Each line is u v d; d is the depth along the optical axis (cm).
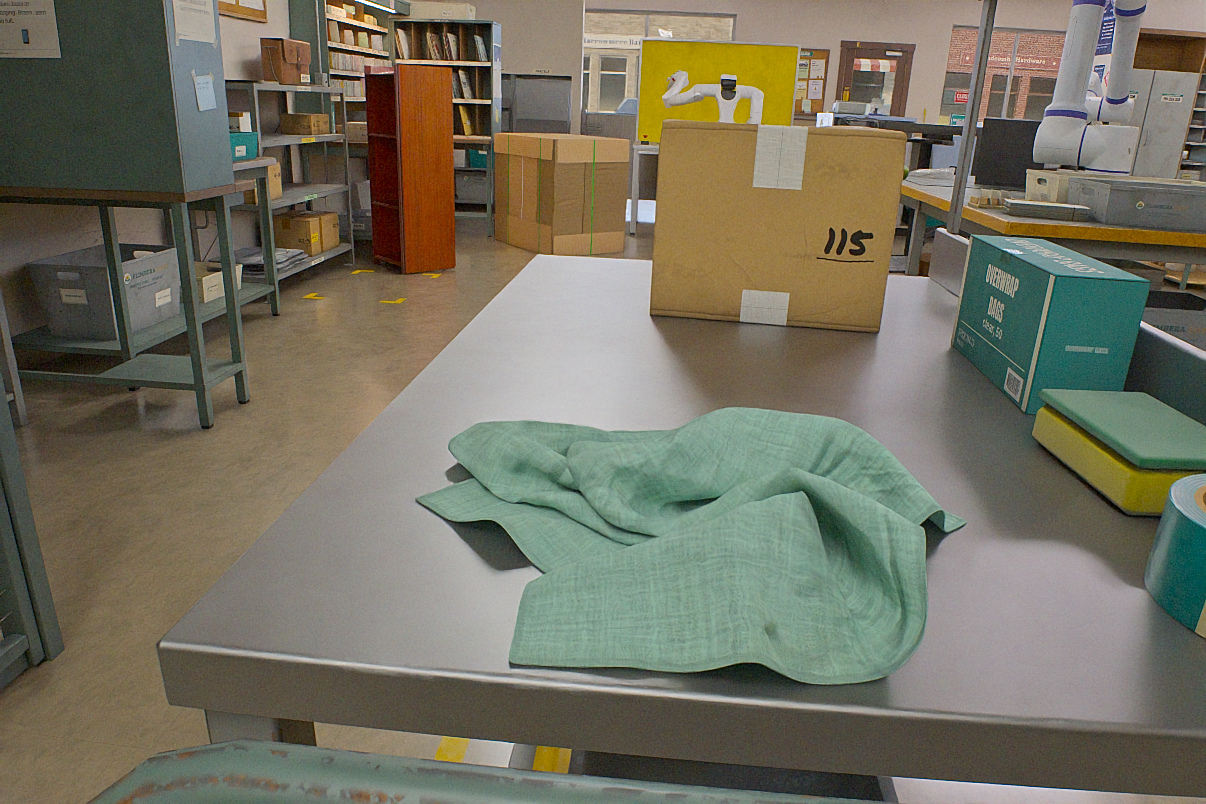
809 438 45.3
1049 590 38.4
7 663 145.2
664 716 31.0
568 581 35.4
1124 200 242.7
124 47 227.6
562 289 96.6
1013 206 254.6
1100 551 42.2
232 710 32.9
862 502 34.3
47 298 300.1
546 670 31.7
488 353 71.1
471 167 817.3
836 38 1217.5
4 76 233.1
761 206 80.7
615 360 70.6
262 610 34.5
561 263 112.2
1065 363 60.2
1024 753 30.3
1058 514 46.1
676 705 30.8
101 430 263.3
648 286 100.2
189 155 241.6
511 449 44.8
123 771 131.3
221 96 256.2
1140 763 30.0
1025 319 62.9
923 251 695.5
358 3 576.7
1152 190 240.4
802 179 79.2
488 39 642.7
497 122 651.1
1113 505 47.4
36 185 243.5
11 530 144.8
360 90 568.9
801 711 30.5
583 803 20.7
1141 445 45.9
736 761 31.5
